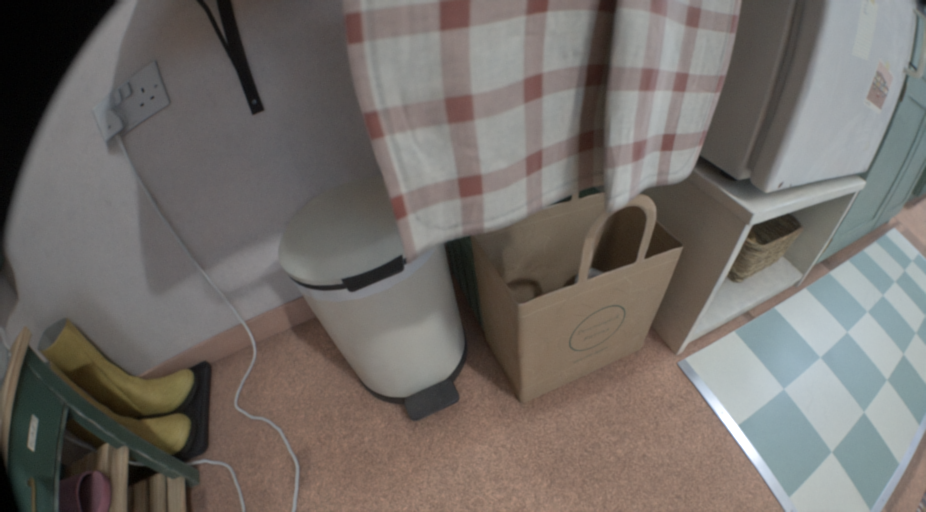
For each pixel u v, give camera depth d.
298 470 0.584
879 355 0.702
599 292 0.502
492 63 0.156
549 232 0.616
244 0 0.285
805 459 0.568
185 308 0.605
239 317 0.671
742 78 0.347
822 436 0.592
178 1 0.211
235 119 0.423
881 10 0.179
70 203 0.291
